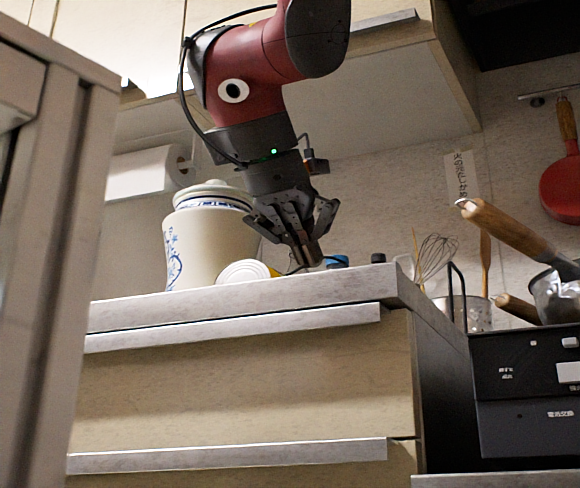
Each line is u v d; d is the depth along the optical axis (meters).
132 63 1.509
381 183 1.571
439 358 0.825
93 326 0.849
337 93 1.415
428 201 1.511
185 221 1.066
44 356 0.318
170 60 1.459
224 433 0.763
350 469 0.700
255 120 0.903
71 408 0.315
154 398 0.812
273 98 0.906
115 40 1.562
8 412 0.294
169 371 0.821
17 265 0.318
